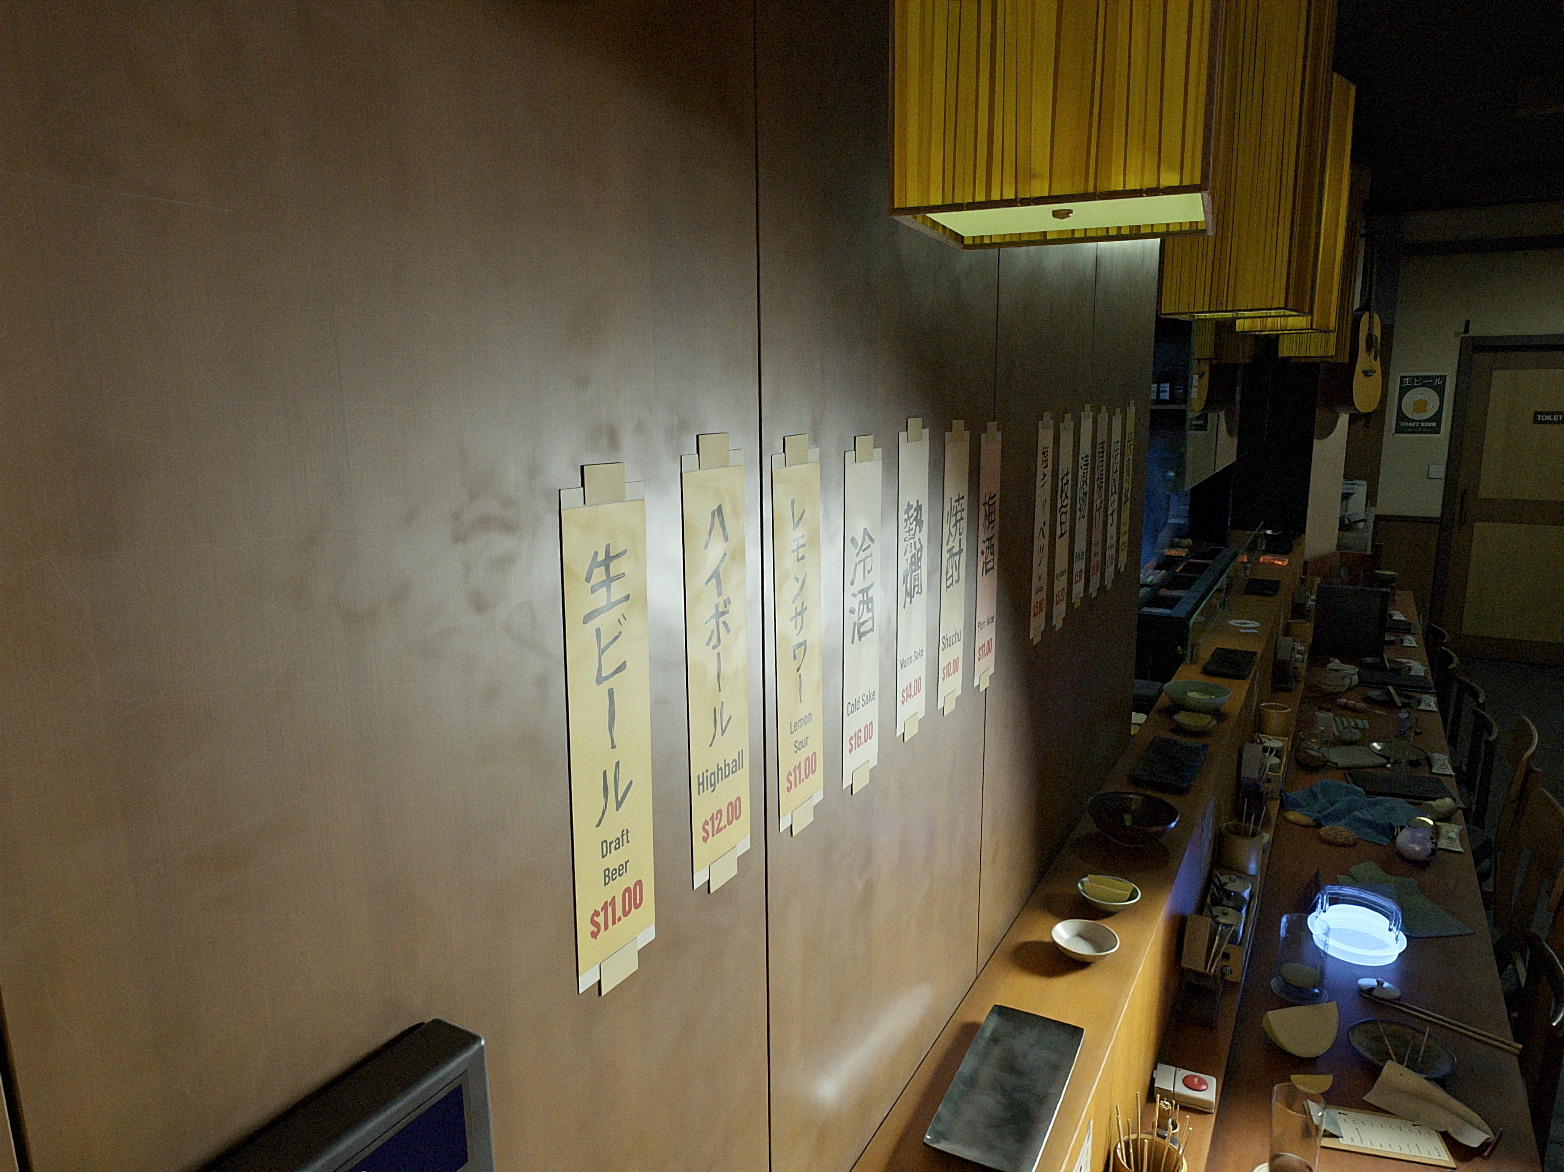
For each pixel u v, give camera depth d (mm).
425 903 491
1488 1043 1675
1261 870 2229
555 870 573
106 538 350
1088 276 1519
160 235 356
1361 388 4949
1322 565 5292
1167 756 2070
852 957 957
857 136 819
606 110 555
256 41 380
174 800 379
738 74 663
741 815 749
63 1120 353
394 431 451
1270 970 1896
